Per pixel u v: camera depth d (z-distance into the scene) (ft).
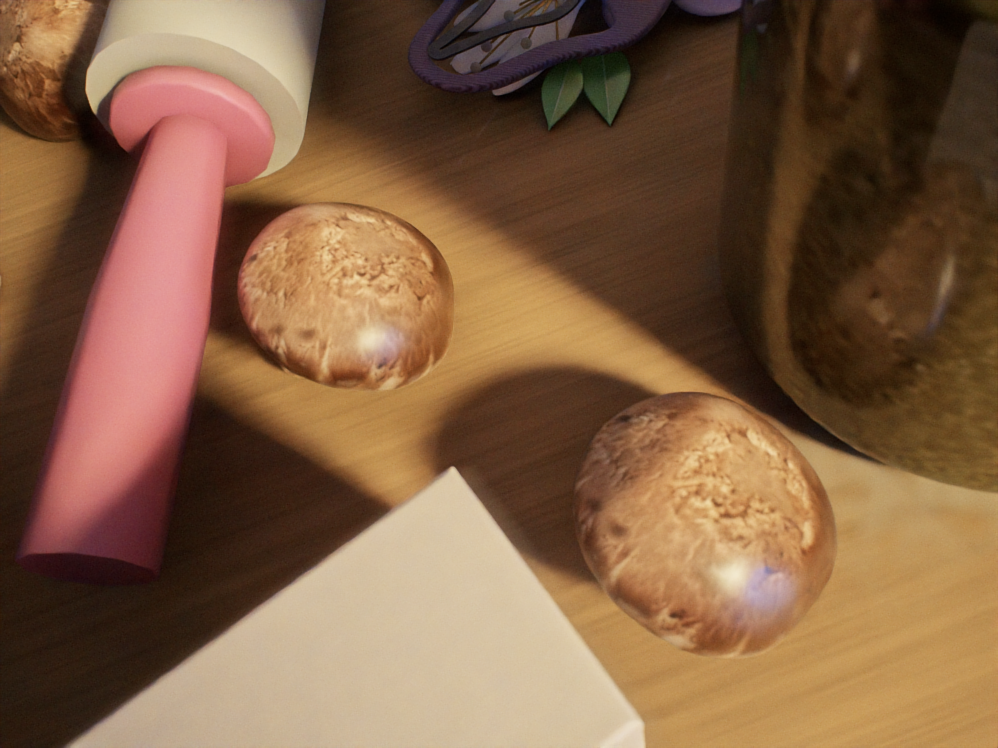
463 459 0.623
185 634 0.596
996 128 0.304
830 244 0.422
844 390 0.504
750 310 0.554
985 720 0.497
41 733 0.581
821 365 0.505
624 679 0.538
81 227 0.786
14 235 0.795
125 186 0.801
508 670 0.332
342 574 0.360
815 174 0.401
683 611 0.448
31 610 0.623
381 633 0.346
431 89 0.795
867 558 0.548
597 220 0.699
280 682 0.343
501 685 0.330
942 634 0.521
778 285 0.494
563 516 0.592
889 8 0.305
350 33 0.847
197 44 0.646
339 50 0.839
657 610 0.452
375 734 0.329
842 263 0.423
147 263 0.598
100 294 0.591
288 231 0.603
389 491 0.621
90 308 0.596
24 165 0.835
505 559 0.351
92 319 0.584
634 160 0.721
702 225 0.681
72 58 0.755
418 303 0.588
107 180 0.808
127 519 0.525
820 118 0.375
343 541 0.609
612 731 0.316
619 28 0.742
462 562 0.354
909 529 0.552
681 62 0.762
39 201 0.810
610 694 0.322
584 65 0.758
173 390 0.578
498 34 0.756
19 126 0.862
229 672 0.348
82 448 0.535
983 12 0.277
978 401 0.438
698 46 0.767
